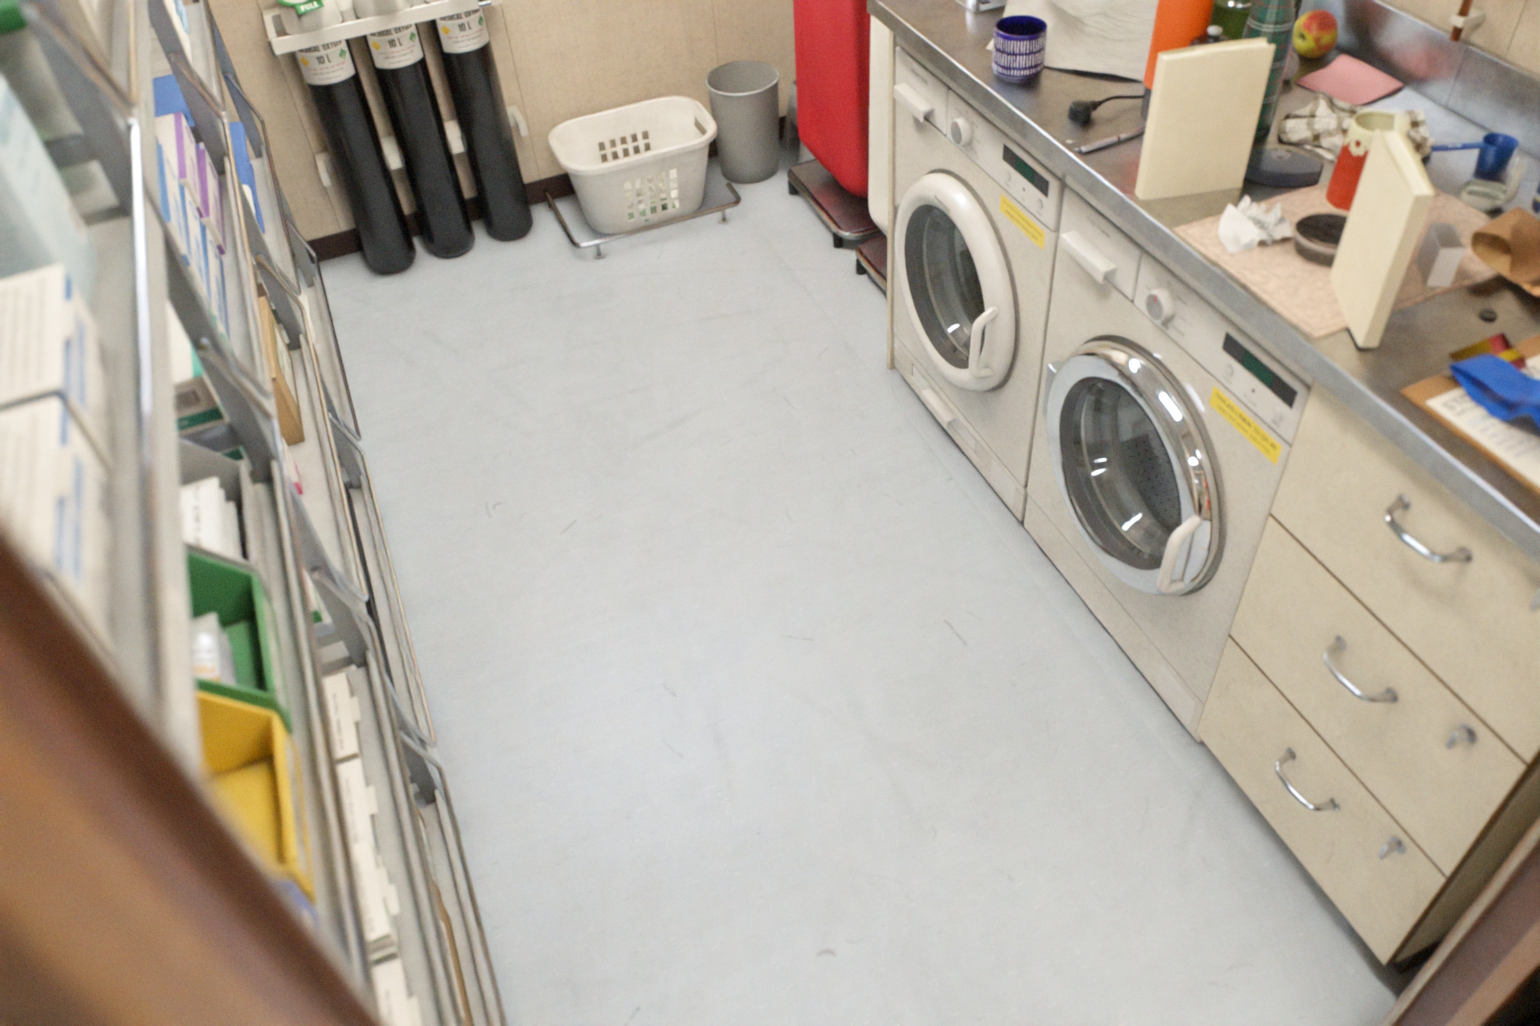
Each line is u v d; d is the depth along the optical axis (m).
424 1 3.009
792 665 2.314
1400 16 1.864
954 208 2.236
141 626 0.805
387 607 2.333
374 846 1.502
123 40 1.528
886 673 2.285
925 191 2.324
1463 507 1.327
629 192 3.549
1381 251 1.375
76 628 0.362
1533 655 1.300
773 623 2.391
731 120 3.451
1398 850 1.622
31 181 1.009
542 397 2.952
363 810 1.538
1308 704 1.717
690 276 3.280
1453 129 1.793
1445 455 1.292
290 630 1.298
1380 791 1.624
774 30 3.544
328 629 1.687
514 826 2.106
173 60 1.891
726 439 2.793
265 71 3.077
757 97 3.400
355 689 1.715
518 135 3.454
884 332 3.040
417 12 2.932
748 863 2.024
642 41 3.412
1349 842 1.729
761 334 3.071
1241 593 1.833
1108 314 1.936
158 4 1.842
